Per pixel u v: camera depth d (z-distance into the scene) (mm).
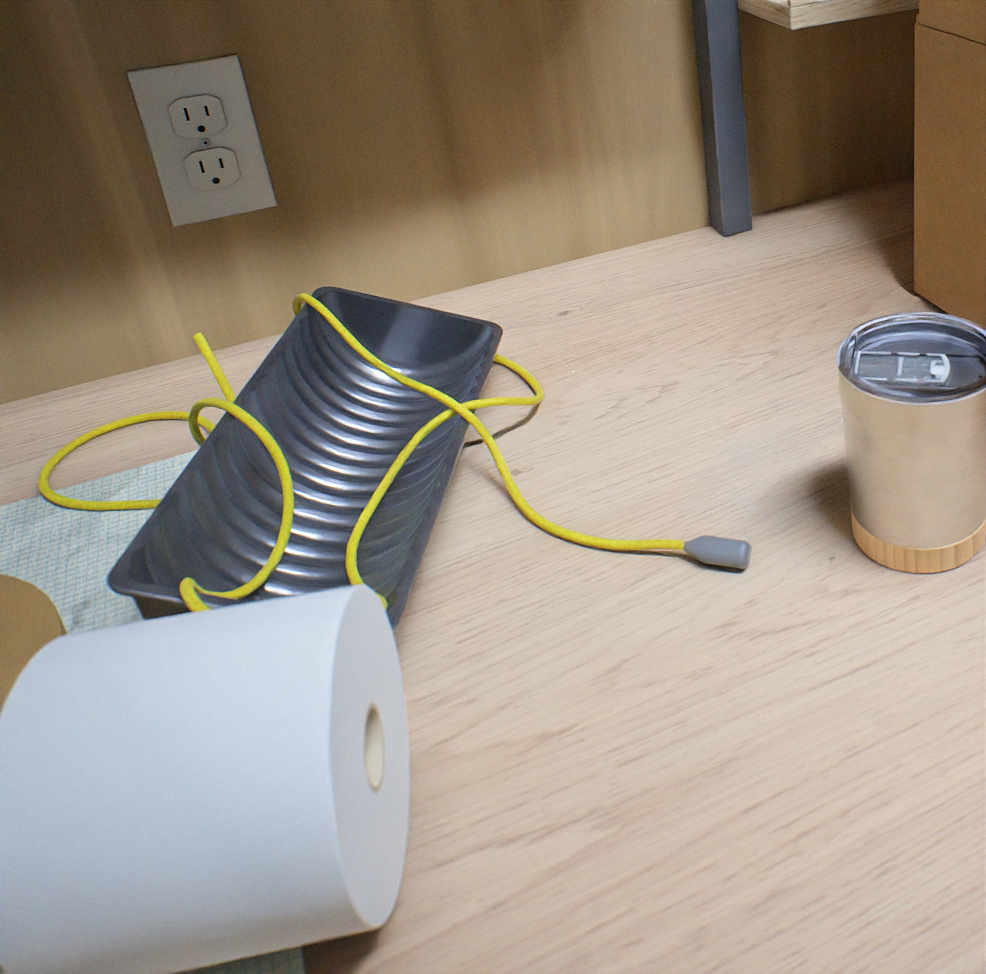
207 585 540
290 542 593
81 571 593
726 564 572
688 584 569
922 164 791
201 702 358
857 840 432
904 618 541
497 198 887
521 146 882
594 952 394
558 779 462
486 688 509
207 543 552
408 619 552
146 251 770
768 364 769
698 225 991
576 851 431
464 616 553
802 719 487
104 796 340
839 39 996
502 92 858
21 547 613
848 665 515
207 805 343
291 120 788
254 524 586
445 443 661
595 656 525
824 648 525
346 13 781
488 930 403
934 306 839
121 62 722
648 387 747
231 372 786
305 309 707
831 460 663
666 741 478
